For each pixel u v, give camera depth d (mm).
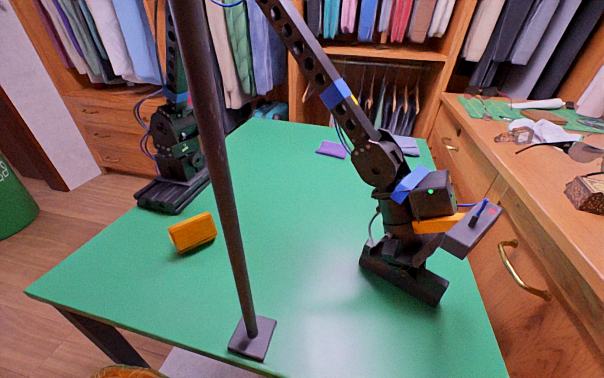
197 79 159
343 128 384
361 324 417
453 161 940
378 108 1473
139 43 1399
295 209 657
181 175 655
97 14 1338
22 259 1377
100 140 1893
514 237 553
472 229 315
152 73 1521
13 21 1454
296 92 1355
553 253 438
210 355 380
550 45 1044
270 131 1086
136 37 1379
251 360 368
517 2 981
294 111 1400
